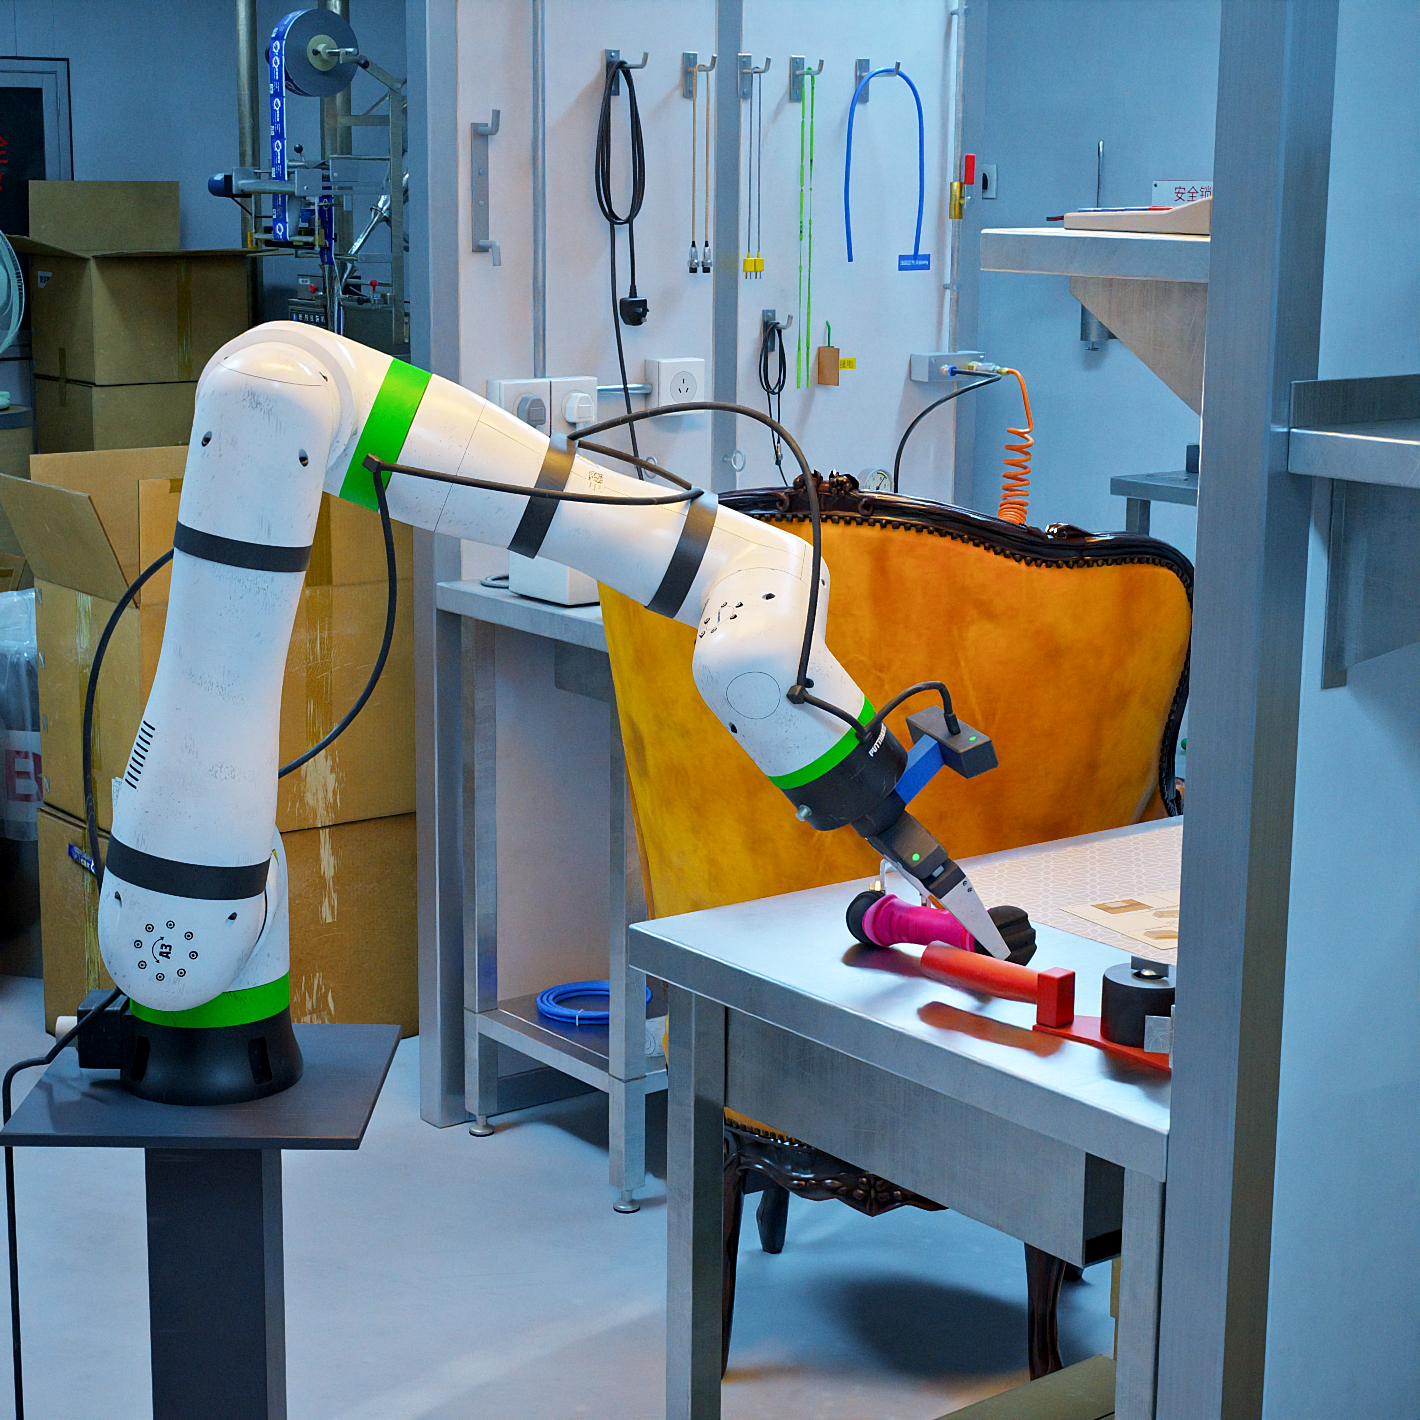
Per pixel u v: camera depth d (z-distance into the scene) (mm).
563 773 4221
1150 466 6591
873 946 2366
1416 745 1929
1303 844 1871
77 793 4433
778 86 4255
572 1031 4029
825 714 2166
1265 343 1770
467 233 3955
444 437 2210
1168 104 6414
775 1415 3253
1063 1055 2084
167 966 2092
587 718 4232
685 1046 2423
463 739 4052
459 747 4094
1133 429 6621
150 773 2078
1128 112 6517
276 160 7382
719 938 2385
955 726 2229
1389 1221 2003
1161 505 6577
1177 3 6357
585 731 4234
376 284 7434
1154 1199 1978
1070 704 2972
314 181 7248
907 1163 2257
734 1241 3308
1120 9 6500
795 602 2194
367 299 7471
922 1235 3798
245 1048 2302
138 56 8690
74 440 8334
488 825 4067
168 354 8313
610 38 4050
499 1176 4000
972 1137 2188
